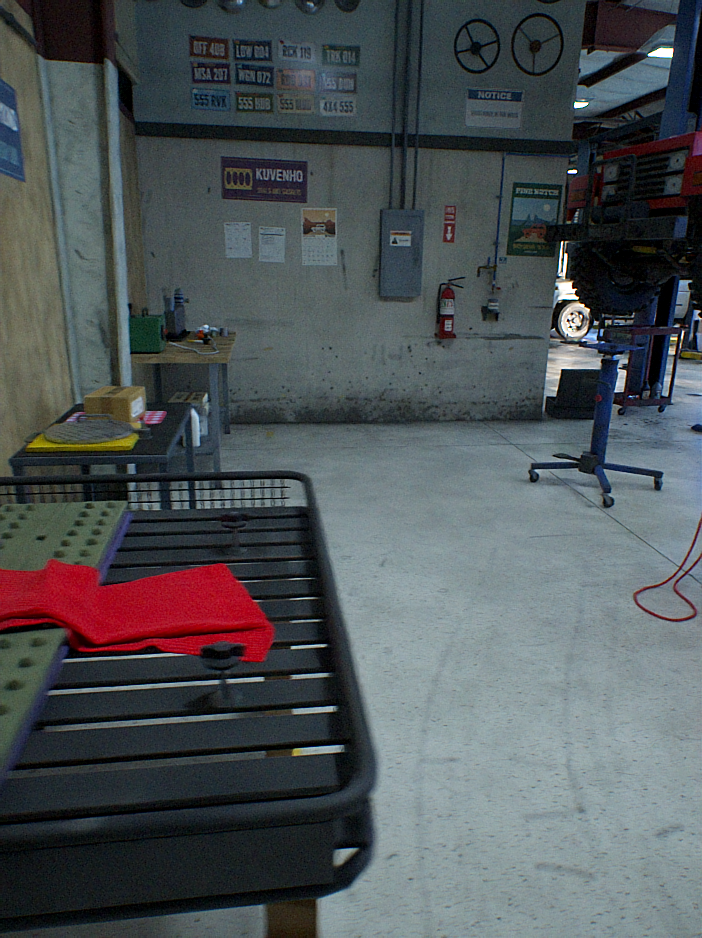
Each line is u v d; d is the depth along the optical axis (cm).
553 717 225.9
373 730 217.9
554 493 444.6
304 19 522.1
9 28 261.1
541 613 292.5
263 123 539.8
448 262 593.1
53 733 104.6
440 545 360.1
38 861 75.0
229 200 554.0
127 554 167.4
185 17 511.0
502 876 167.1
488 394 634.8
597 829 181.6
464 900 160.7
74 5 296.7
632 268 587.8
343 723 108.2
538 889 163.9
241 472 200.0
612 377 431.6
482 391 633.1
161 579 154.4
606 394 435.1
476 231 588.4
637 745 213.5
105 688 236.2
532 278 607.5
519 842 177.0
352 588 311.3
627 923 155.9
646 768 203.9
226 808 78.2
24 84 276.7
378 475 474.2
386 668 251.0
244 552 169.5
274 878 80.3
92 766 200.2
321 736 105.2
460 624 282.4
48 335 300.5
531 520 397.4
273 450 530.2
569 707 231.1
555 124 570.2
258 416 611.3
